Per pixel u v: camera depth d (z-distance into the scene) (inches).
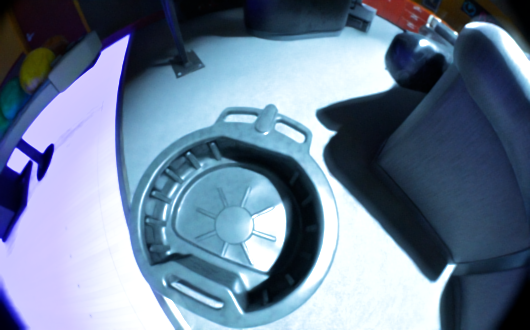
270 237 16.31
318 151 21.50
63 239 12.94
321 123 23.75
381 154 17.78
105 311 9.27
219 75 29.29
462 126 6.83
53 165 19.55
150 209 13.48
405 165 14.55
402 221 16.46
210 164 19.16
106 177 19.07
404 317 9.43
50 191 16.57
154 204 14.19
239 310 8.39
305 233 15.56
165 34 44.97
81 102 29.28
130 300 11.32
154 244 12.91
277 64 31.09
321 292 13.38
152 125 23.75
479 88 3.71
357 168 20.31
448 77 7.24
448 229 10.99
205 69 30.55
